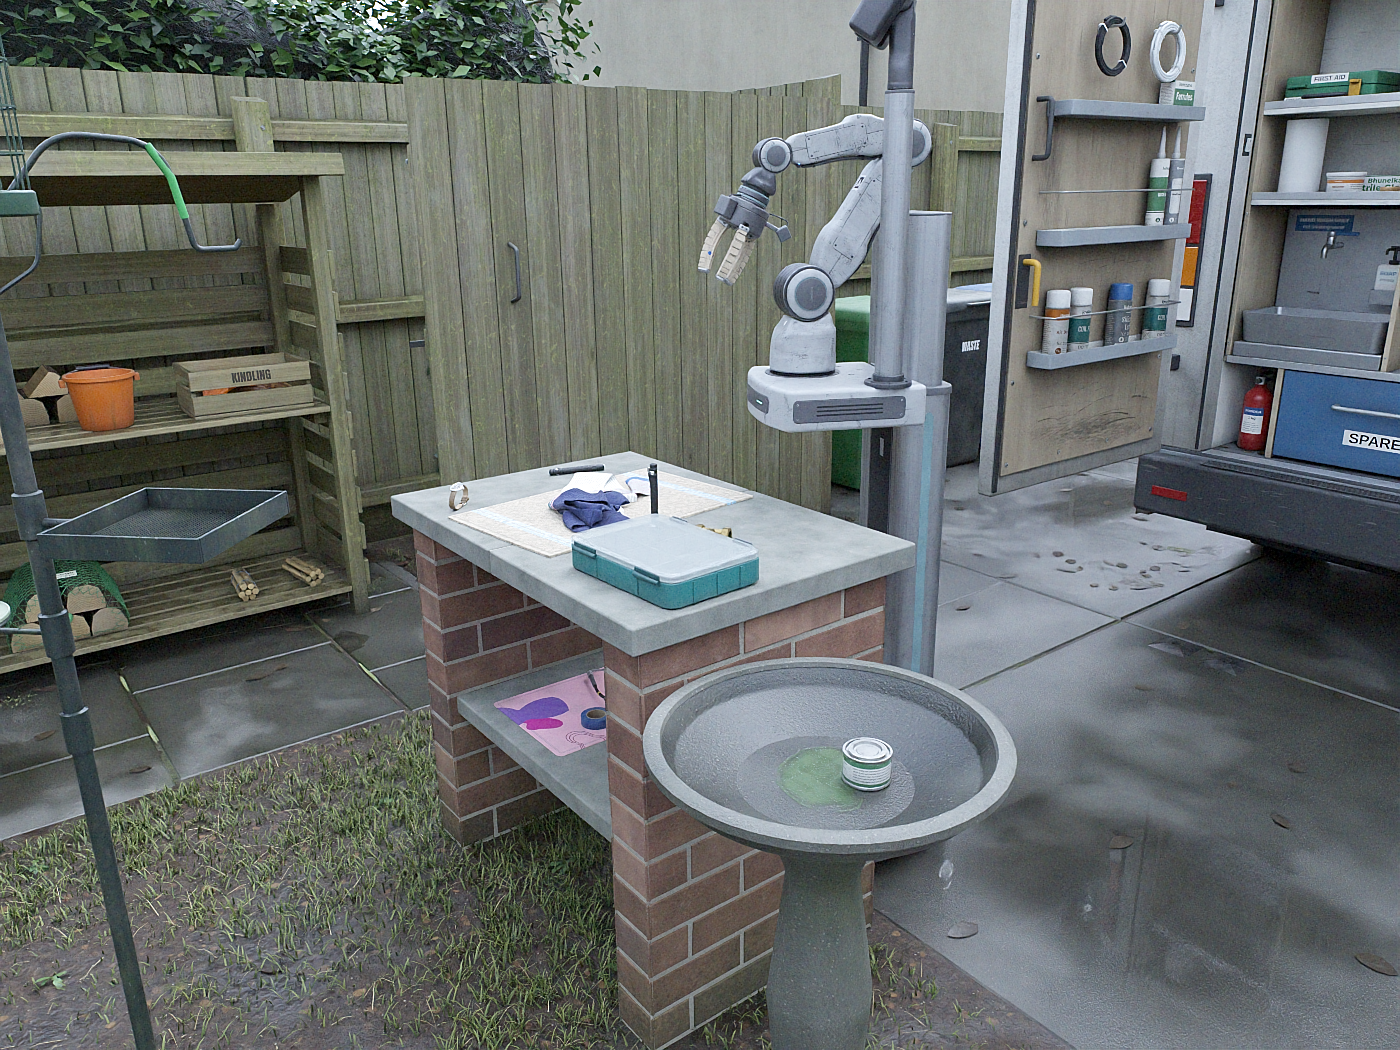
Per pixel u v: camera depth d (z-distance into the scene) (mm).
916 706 1514
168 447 3669
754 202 1998
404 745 2746
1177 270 3221
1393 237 3169
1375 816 2405
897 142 1846
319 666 3260
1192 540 4277
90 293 3577
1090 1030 1810
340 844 2363
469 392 3369
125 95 3506
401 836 2389
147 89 3538
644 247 3642
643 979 1742
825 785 1385
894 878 2215
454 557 2150
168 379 3618
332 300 3353
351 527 3568
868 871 2024
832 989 1420
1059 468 3097
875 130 2000
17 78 3320
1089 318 2877
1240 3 3073
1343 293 3308
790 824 1302
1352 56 3236
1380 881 2182
